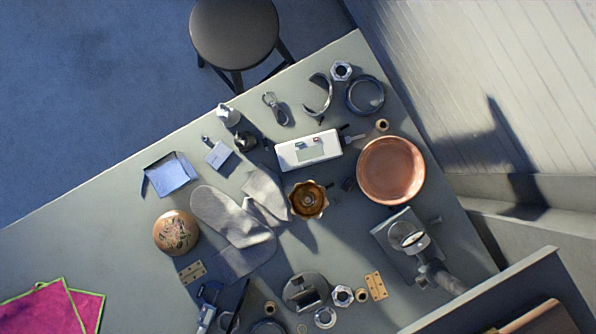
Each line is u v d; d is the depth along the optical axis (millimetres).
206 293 1022
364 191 1002
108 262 1024
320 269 1023
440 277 841
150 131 1887
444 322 575
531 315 545
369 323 1019
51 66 1897
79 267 1024
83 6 1906
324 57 1041
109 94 1893
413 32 1368
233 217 1015
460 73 1230
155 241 985
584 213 978
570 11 750
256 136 1034
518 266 576
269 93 1026
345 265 1024
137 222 1027
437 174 1031
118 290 1022
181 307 1020
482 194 1478
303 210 963
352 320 1019
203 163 1032
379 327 1019
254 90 1038
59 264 1024
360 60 1041
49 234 1026
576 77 819
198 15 1349
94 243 1026
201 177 1031
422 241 859
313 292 972
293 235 1026
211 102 1891
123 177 1031
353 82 1026
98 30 1903
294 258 1024
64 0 1907
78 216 1028
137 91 1893
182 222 980
